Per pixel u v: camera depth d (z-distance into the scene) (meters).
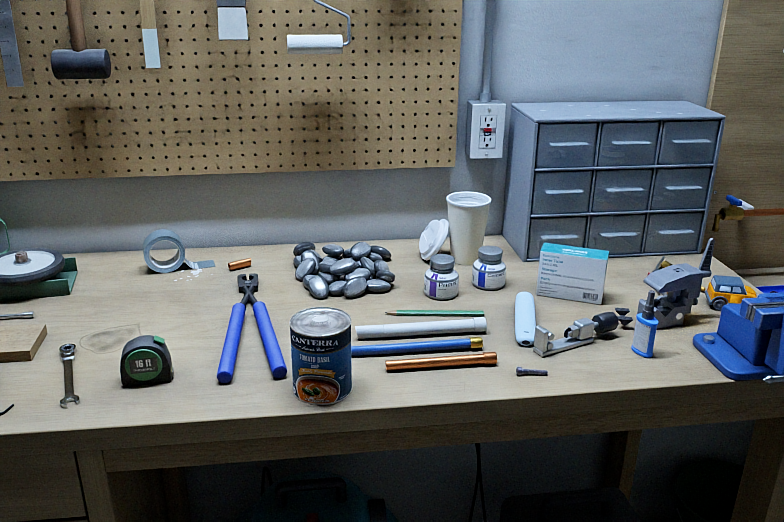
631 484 1.919
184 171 1.502
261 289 1.404
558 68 1.554
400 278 1.456
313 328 1.034
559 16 1.511
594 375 1.132
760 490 1.319
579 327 1.206
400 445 1.129
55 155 1.454
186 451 1.080
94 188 1.516
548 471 1.980
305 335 1.013
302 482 1.444
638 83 1.591
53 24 1.361
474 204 1.534
